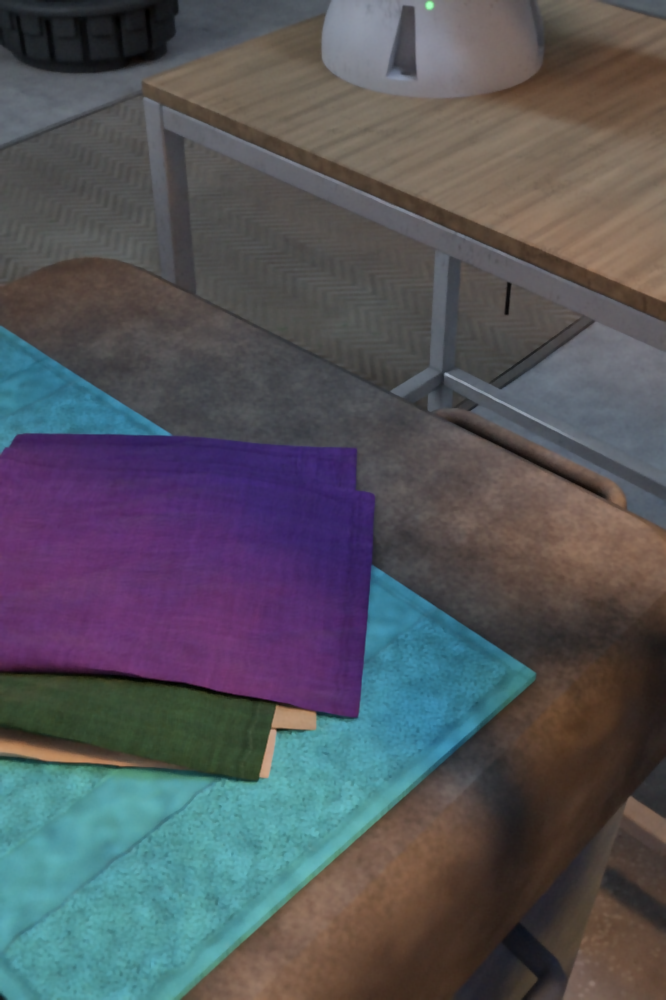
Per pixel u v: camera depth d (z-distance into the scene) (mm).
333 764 498
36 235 2211
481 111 1077
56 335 741
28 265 2132
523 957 584
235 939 440
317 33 1217
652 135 1039
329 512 610
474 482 637
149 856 466
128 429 664
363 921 456
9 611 539
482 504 624
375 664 538
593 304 891
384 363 1905
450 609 568
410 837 477
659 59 1163
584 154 1013
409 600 567
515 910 536
